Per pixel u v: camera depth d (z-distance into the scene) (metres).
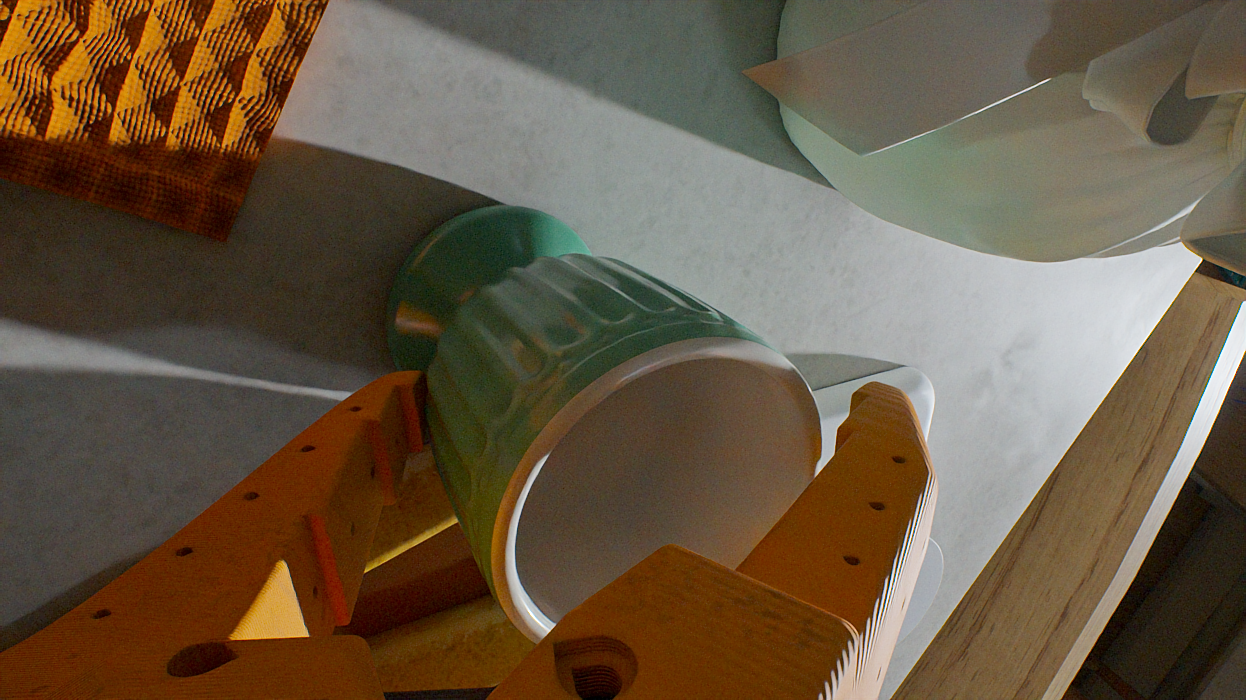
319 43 0.130
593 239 0.167
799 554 0.088
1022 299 0.241
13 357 0.128
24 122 0.113
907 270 0.213
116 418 0.138
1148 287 0.269
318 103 0.133
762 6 0.163
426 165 0.145
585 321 0.105
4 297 0.124
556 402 0.096
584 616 0.062
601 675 0.061
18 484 0.135
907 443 0.106
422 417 0.128
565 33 0.147
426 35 0.137
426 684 0.153
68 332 0.130
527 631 0.106
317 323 0.148
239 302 0.140
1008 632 0.365
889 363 0.224
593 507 0.142
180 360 0.139
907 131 0.112
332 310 0.148
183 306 0.136
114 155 0.121
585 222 0.164
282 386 0.149
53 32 0.111
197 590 0.083
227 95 0.125
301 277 0.143
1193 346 0.308
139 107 0.120
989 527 0.283
